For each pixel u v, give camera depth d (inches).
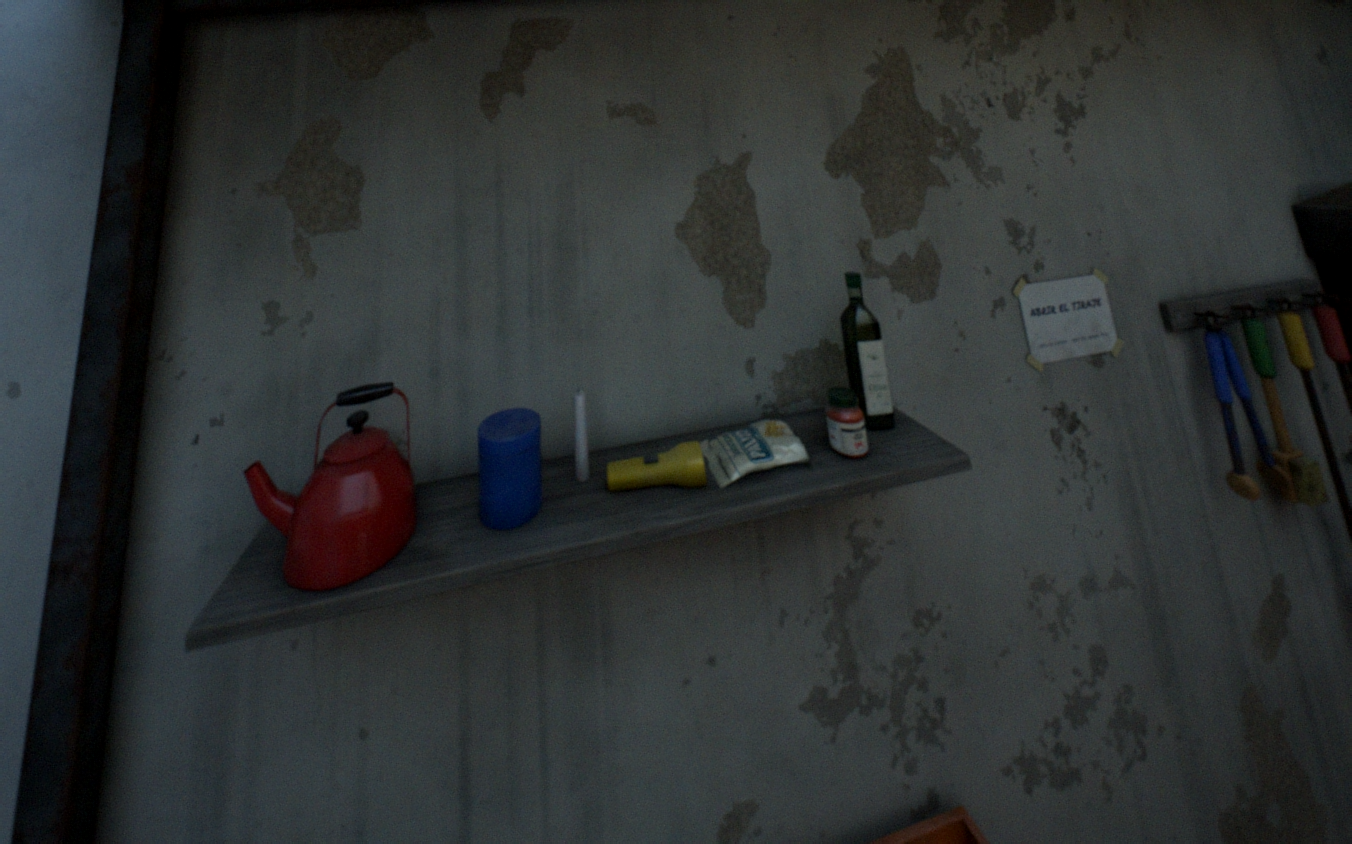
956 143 47.34
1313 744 42.19
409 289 35.73
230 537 30.99
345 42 38.29
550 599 33.62
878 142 45.70
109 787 27.79
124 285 30.00
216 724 29.16
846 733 35.48
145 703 28.75
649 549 35.38
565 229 38.69
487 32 40.63
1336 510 47.39
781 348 40.12
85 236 32.64
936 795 35.80
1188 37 56.29
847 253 42.90
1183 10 57.01
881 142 45.76
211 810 28.39
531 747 31.82
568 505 30.28
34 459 29.94
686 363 38.45
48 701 25.83
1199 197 51.87
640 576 34.94
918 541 39.17
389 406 34.05
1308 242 52.95
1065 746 38.22
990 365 43.41
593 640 33.63
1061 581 40.77
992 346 43.81
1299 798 41.01
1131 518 43.10
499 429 30.75
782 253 41.75
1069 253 47.34
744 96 43.99
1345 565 46.36
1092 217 48.70
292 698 30.04
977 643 38.48
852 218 43.66
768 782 33.95
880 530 38.77
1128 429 44.78
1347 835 41.17
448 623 32.27
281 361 33.36
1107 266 47.89
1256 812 40.08
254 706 29.64
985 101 48.99
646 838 32.03
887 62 47.66
